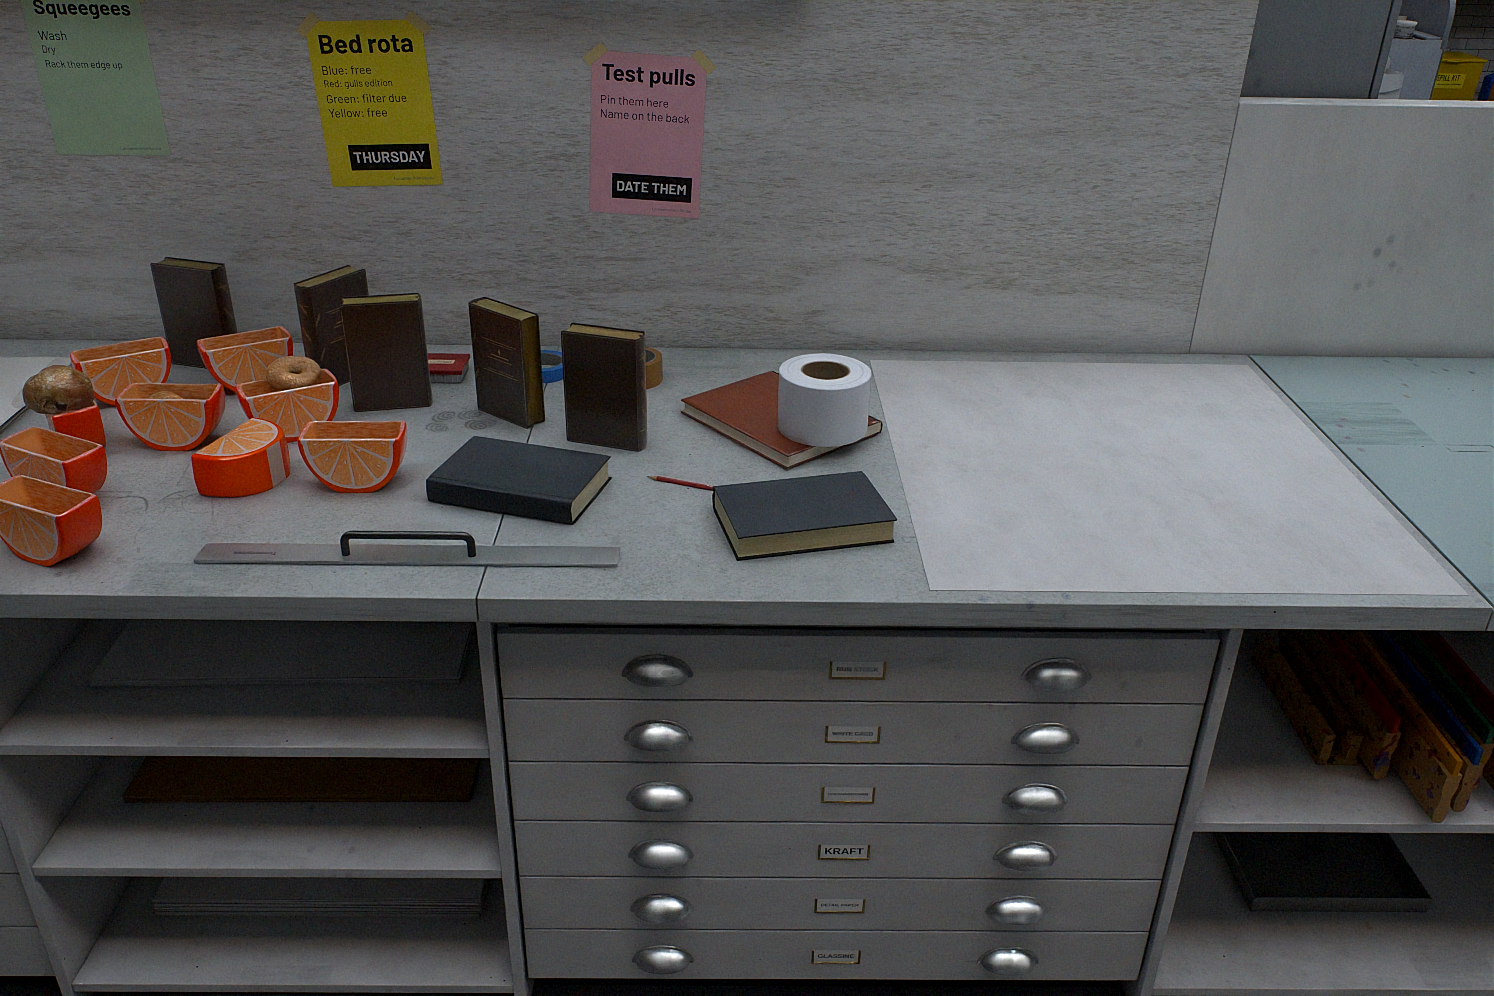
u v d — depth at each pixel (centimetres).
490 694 181.1
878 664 180.6
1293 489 200.5
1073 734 186.9
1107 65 225.7
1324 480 203.5
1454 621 171.8
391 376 218.8
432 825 206.7
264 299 245.2
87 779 214.3
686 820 194.6
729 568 176.3
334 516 187.5
